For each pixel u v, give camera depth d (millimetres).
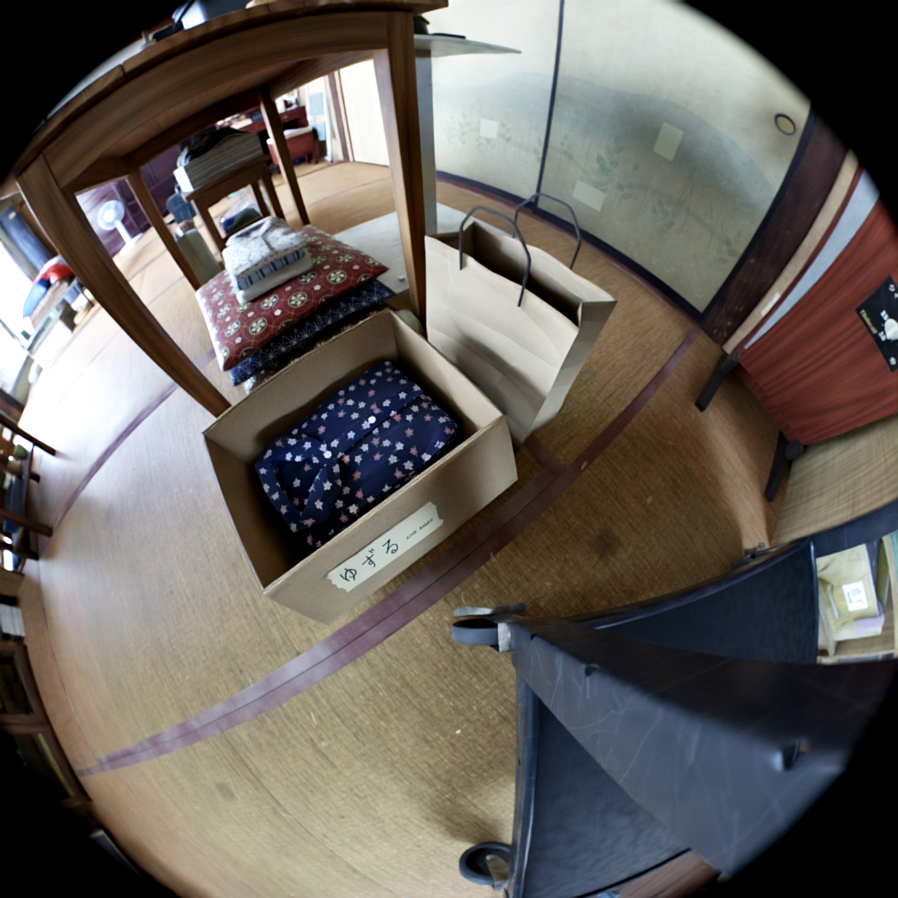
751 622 236
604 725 95
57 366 921
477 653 425
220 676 391
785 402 426
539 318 307
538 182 860
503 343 389
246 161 465
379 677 410
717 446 554
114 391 707
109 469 576
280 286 546
